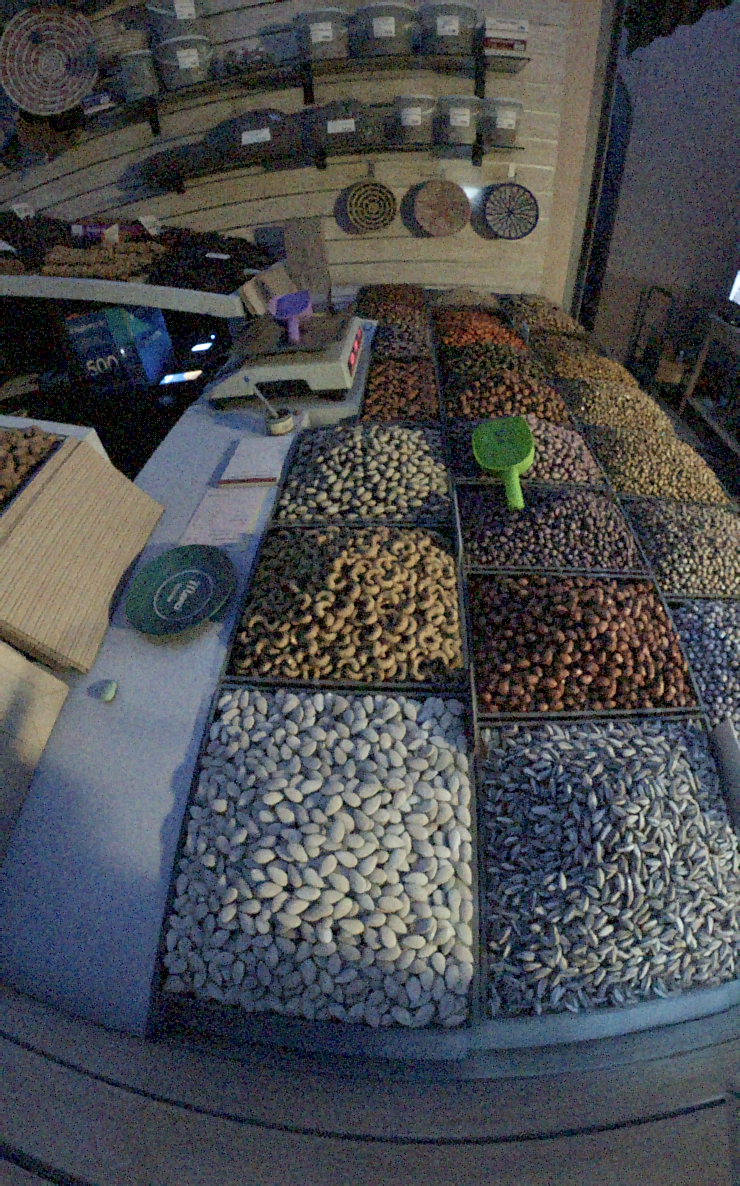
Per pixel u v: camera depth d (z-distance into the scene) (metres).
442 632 0.490
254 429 0.810
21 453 0.507
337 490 0.635
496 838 0.372
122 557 0.566
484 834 0.383
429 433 0.750
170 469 0.742
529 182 1.248
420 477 0.652
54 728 0.428
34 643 0.424
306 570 0.498
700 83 1.527
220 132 1.122
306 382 0.823
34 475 0.512
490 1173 0.121
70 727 0.429
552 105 0.998
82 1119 0.122
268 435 0.790
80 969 0.275
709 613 0.529
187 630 0.510
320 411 0.851
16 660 0.406
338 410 0.848
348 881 0.311
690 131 1.804
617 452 0.765
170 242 1.295
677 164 2.016
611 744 0.412
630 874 0.312
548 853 0.344
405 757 0.392
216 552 0.568
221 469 0.726
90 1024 0.241
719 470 1.525
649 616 0.506
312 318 0.928
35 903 0.307
